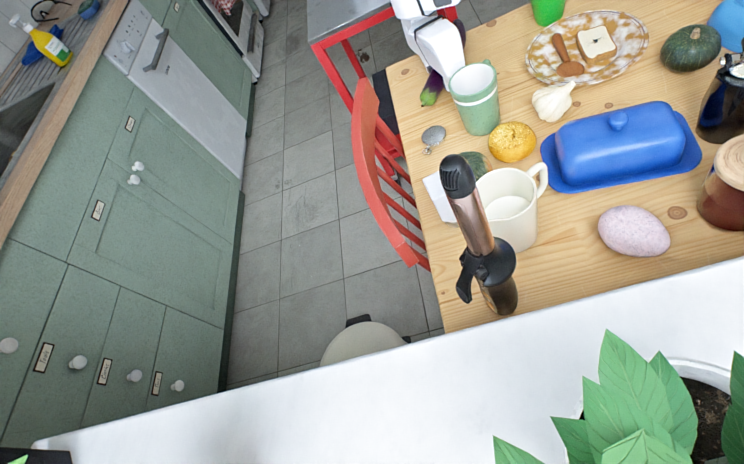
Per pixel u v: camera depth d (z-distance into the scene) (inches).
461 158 11.11
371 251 62.08
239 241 74.61
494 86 23.81
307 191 74.91
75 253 42.54
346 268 62.28
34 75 56.08
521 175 19.74
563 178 22.21
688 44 22.08
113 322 44.09
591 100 24.92
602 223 18.99
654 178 20.31
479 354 13.68
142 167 53.63
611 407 3.51
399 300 55.89
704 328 11.62
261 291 66.68
